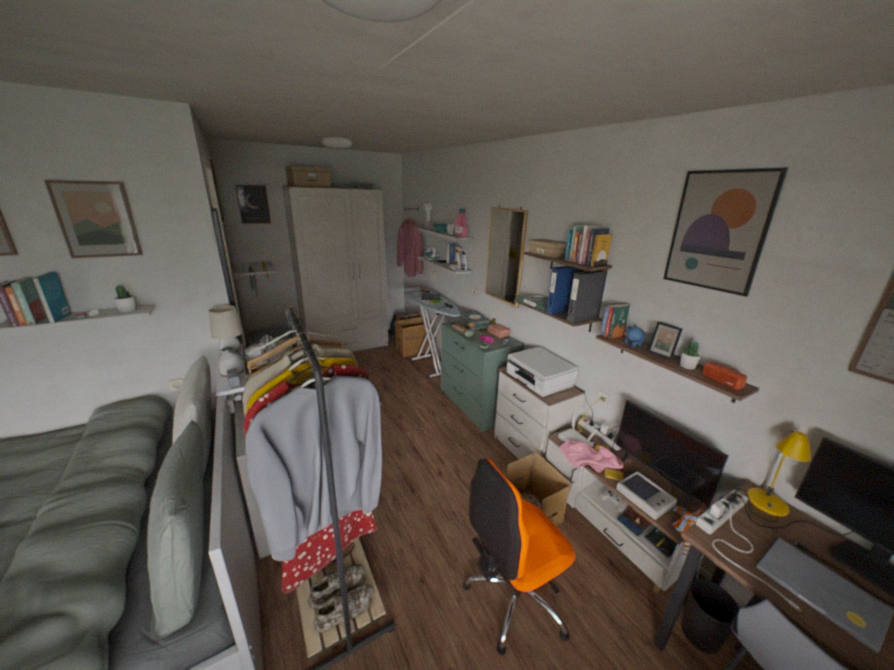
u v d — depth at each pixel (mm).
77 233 1927
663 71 1190
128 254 2058
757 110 1550
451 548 2177
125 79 1542
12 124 1708
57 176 1835
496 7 811
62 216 1878
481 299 3625
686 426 2027
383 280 4519
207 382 2021
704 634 1684
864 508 1368
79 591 1213
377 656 1666
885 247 1301
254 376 1361
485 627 1791
